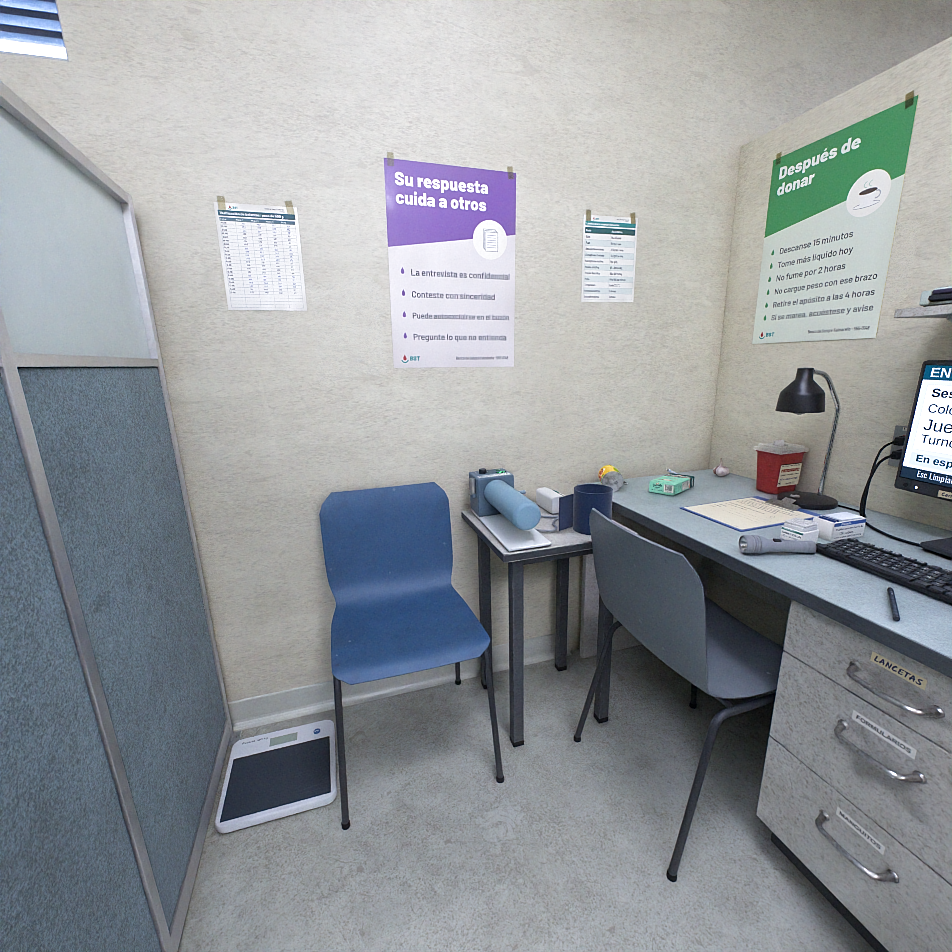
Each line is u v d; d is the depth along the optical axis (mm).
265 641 1605
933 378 1131
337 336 1447
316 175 1332
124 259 1146
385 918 1059
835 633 919
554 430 1745
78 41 1122
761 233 1657
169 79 1188
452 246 1484
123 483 981
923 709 767
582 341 1694
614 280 1674
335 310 1429
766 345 1684
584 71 1480
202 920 1064
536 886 1114
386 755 1502
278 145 1289
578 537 1395
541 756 1481
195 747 1237
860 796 903
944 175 1166
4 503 621
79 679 748
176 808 1071
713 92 1622
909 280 1259
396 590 1585
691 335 1825
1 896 544
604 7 1454
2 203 702
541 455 1753
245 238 1315
